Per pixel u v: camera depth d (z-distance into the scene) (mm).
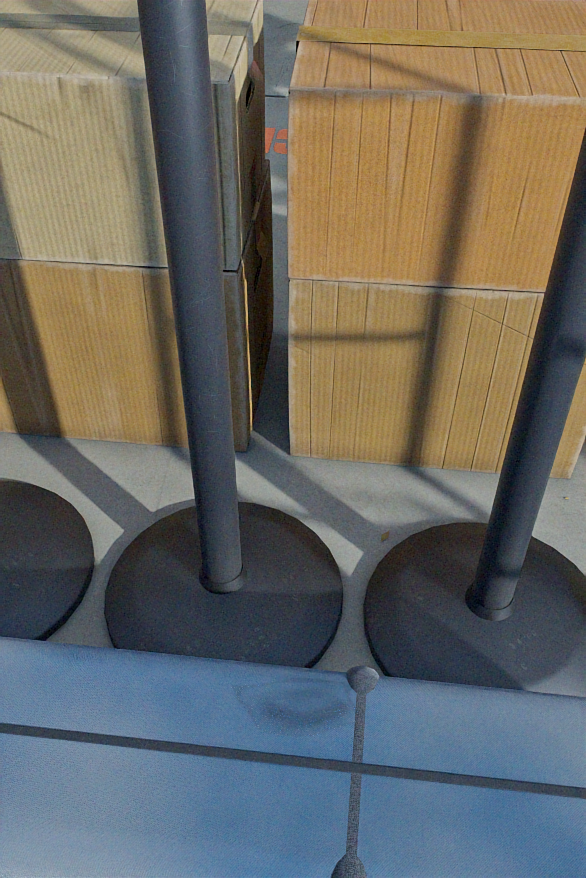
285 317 1518
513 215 954
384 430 1208
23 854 685
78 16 1031
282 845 679
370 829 688
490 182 930
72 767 724
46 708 763
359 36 982
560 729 749
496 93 872
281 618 1024
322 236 996
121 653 809
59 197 1004
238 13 1046
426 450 1226
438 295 1042
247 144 1057
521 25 1010
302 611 1034
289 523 1146
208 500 931
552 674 974
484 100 869
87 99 918
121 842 683
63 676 786
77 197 1001
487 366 1107
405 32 992
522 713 760
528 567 1076
